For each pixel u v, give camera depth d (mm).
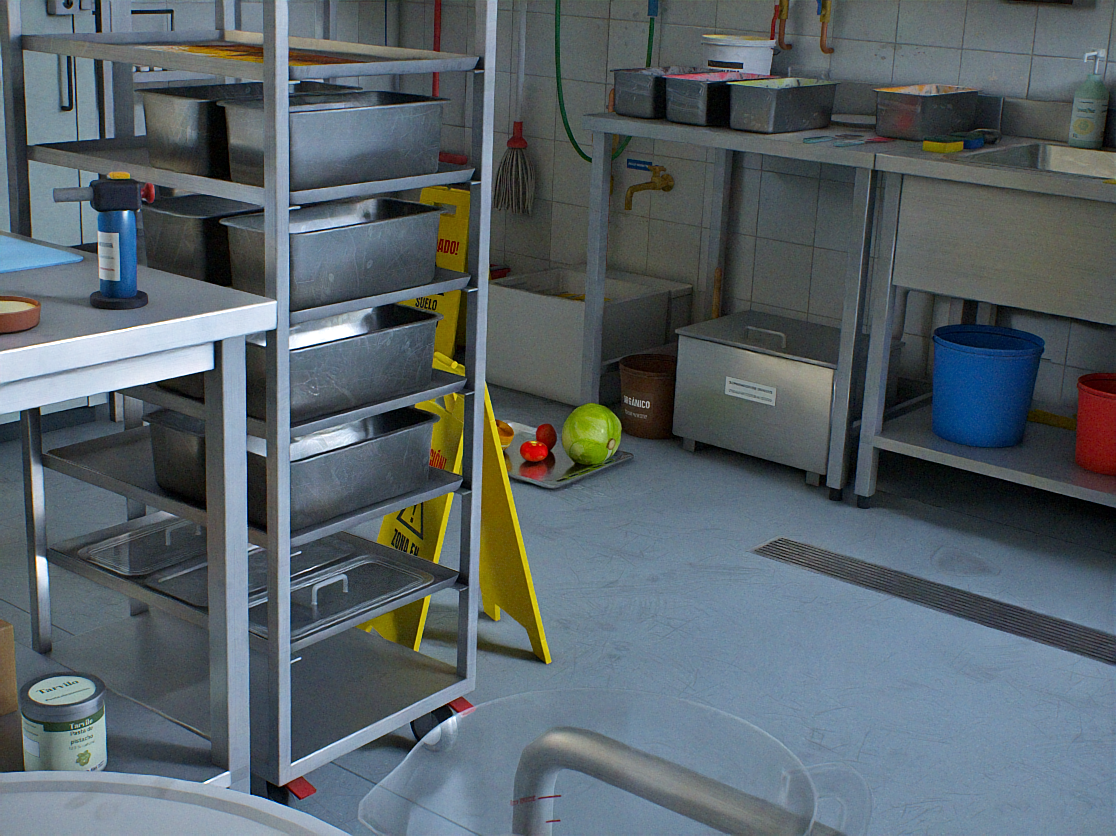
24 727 2250
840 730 3004
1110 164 4156
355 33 5647
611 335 4922
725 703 3090
